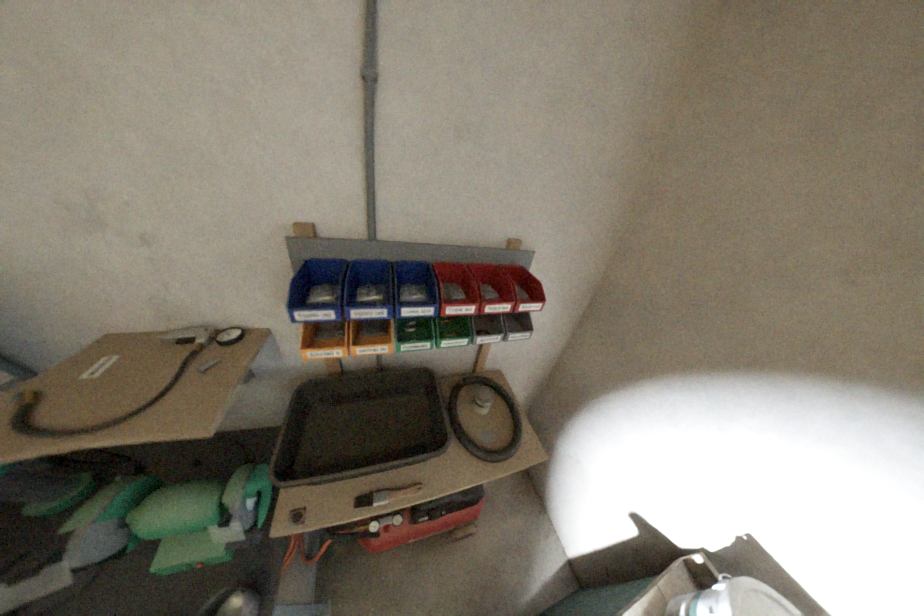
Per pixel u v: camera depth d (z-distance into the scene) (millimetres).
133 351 451
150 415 353
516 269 731
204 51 305
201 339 506
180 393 405
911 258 295
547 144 586
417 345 569
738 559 479
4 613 364
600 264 921
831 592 358
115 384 378
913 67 296
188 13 276
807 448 394
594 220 782
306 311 426
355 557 993
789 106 404
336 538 734
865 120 324
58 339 439
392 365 864
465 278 647
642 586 632
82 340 459
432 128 490
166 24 274
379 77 411
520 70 473
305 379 769
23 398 311
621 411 879
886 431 313
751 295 511
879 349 319
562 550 1139
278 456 497
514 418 821
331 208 515
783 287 449
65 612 373
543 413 1368
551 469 1286
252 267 525
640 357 811
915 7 298
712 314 598
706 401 605
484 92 479
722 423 562
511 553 1108
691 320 652
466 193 596
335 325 583
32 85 266
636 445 811
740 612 355
